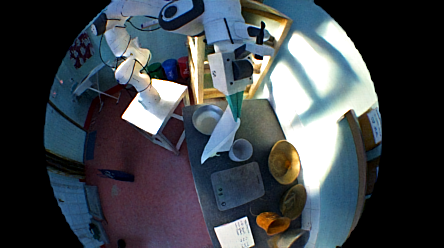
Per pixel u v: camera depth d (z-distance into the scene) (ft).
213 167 1.427
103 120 4.187
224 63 0.538
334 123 0.686
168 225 2.959
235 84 0.667
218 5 0.251
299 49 0.797
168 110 2.139
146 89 1.680
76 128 2.599
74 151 2.278
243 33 0.386
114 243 1.614
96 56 1.827
